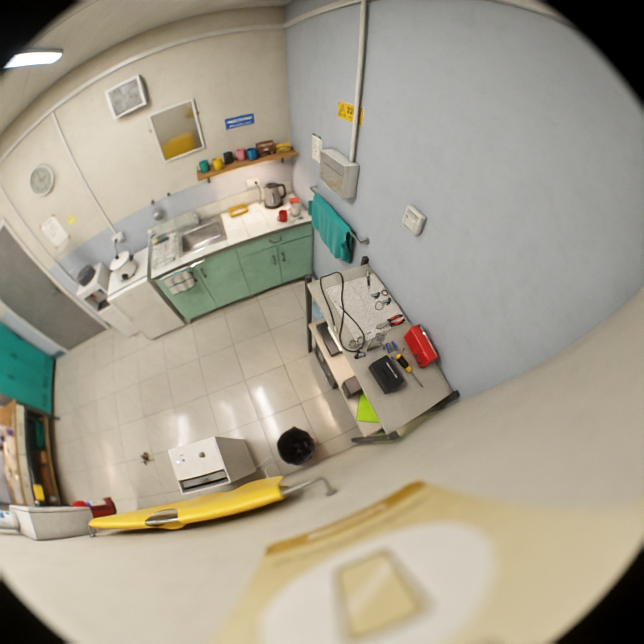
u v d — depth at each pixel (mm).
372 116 748
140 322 1985
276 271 2323
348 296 1274
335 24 455
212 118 1212
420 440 726
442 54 288
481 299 701
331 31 511
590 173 163
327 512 441
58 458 1459
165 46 507
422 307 1066
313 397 2048
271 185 1842
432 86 418
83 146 787
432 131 550
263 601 138
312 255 2345
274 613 112
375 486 489
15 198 571
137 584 145
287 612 112
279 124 1478
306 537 328
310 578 179
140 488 1529
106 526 433
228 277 2097
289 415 1970
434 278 911
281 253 2142
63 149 673
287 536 361
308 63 827
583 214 237
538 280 450
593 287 273
